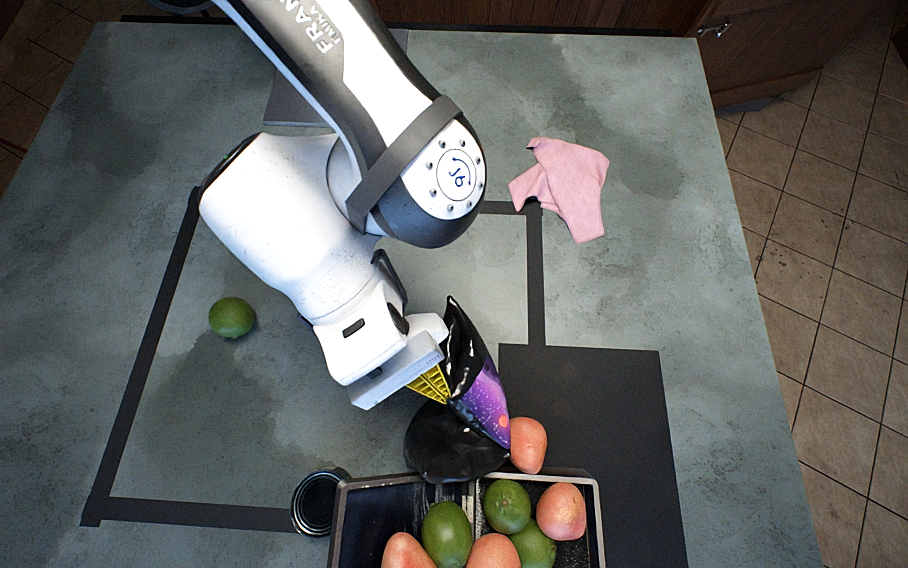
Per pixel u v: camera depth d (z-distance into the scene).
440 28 0.780
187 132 0.688
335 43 0.168
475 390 0.432
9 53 1.900
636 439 0.500
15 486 0.490
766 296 1.453
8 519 0.477
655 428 0.504
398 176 0.193
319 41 0.165
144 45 0.766
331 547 0.349
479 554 0.384
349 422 0.513
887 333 1.400
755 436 0.503
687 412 0.514
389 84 0.185
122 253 0.604
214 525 0.472
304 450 0.502
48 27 2.005
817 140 1.706
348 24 0.171
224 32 0.777
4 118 1.792
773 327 1.411
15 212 0.632
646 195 0.633
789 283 1.471
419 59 0.746
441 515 0.387
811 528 0.466
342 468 0.489
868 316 1.422
